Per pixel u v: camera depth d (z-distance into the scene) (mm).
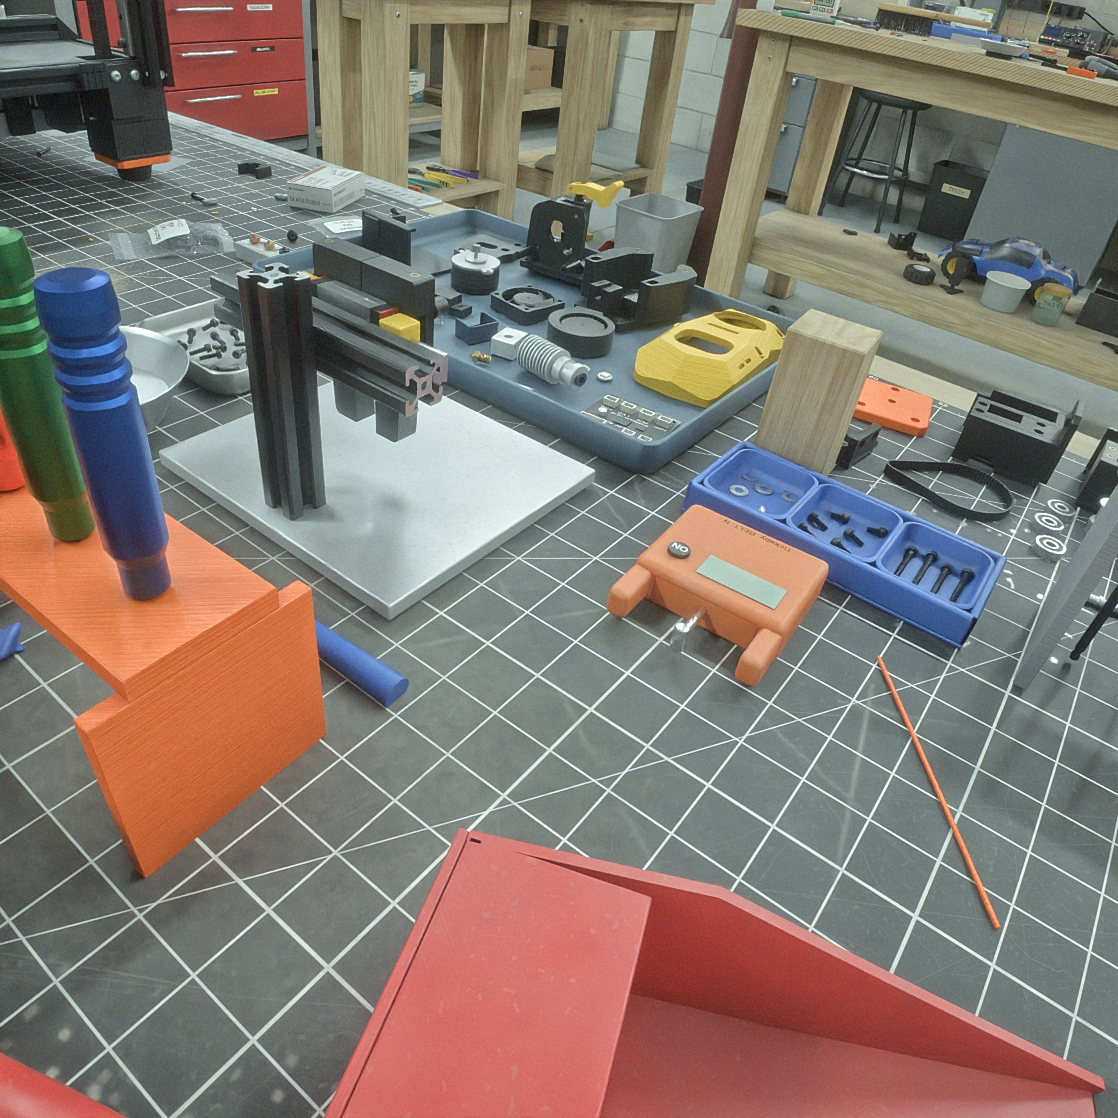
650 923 197
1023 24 3545
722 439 477
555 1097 150
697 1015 219
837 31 1928
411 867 247
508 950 171
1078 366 2058
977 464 489
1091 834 282
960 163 3823
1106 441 482
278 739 260
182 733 221
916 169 4125
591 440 439
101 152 732
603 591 359
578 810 270
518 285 628
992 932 249
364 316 331
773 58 2090
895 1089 208
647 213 2461
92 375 174
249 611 222
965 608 349
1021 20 3565
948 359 2636
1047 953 245
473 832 192
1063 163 3171
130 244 619
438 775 275
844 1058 213
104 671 200
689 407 498
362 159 2305
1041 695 336
